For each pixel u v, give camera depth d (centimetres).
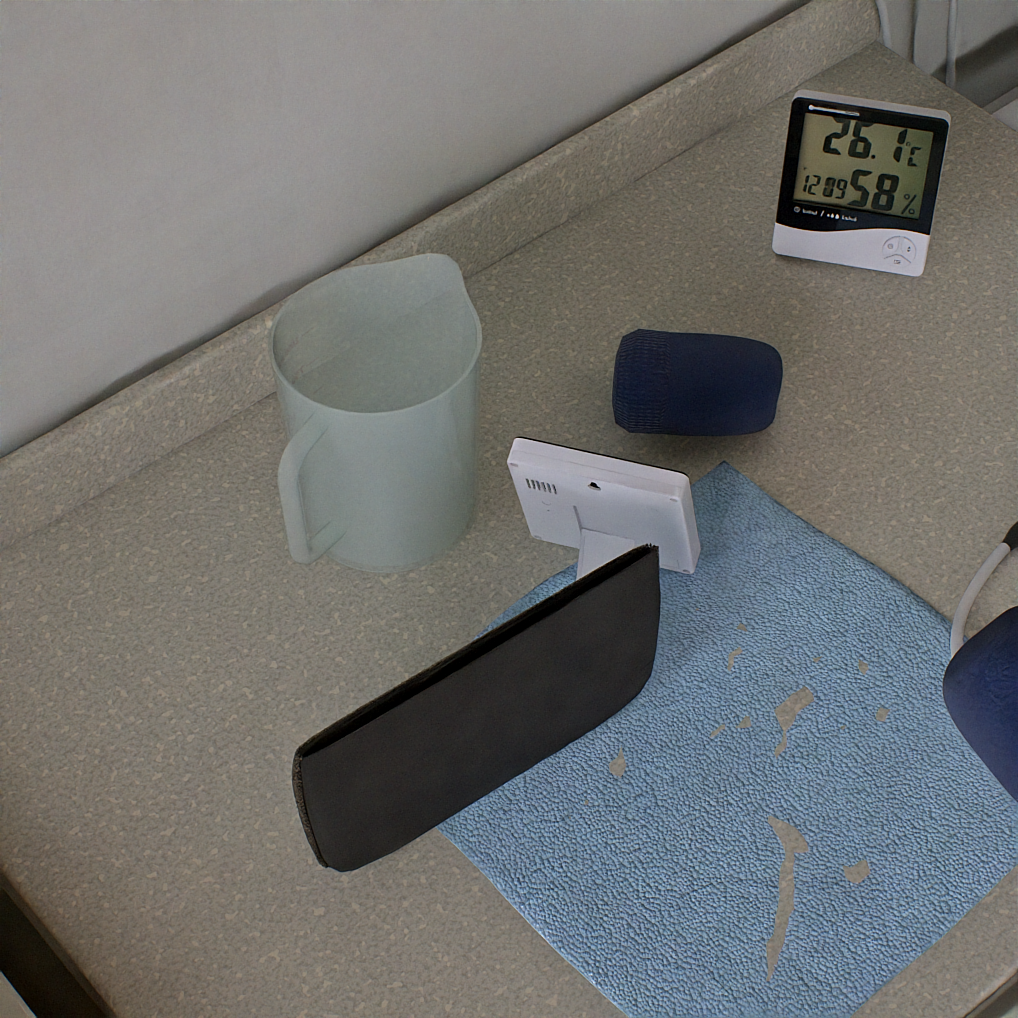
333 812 110.8
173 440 135.0
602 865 116.3
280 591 128.5
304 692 123.9
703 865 116.1
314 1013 111.1
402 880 116.0
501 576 129.0
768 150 153.1
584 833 117.6
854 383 138.6
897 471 133.8
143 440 133.1
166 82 121.1
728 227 148.1
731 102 153.0
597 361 140.2
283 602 128.0
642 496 120.1
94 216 123.5
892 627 126.1
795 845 117.0
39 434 130.9
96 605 128.1
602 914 114.3
